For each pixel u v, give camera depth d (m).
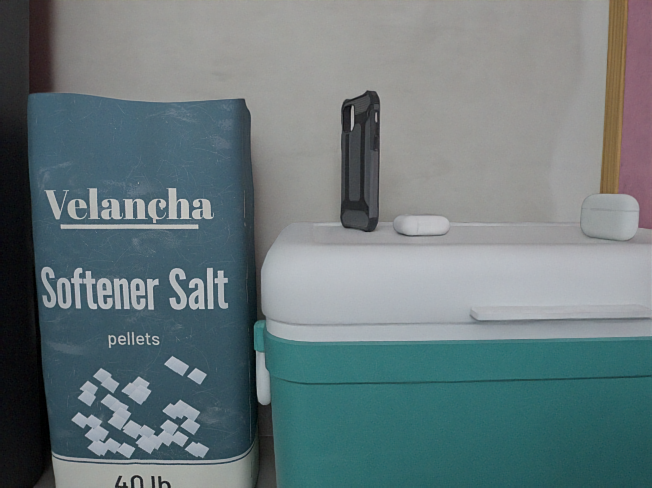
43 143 0.496
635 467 0.386
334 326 0.356
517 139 0.693
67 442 0.534
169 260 0.506
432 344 0.358
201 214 0.505
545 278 0.354
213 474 0.540
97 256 0.505
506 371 0.364
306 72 0.671
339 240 0.433
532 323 0.362
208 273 0.513
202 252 0.509
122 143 0.494
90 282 0.508
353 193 0.540
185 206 0.503
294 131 0.680
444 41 0.672
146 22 0.655
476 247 0.366
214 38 0.661
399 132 0.686
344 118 0.557
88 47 0.656
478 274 0.353
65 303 0.513
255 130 0.678
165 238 0.504
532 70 0.681
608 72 0.679
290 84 0.672
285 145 0.682
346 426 0.370
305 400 0.366
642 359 0.367
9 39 0.523
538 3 0.670
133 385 0.525
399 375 0.361
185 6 0.654
